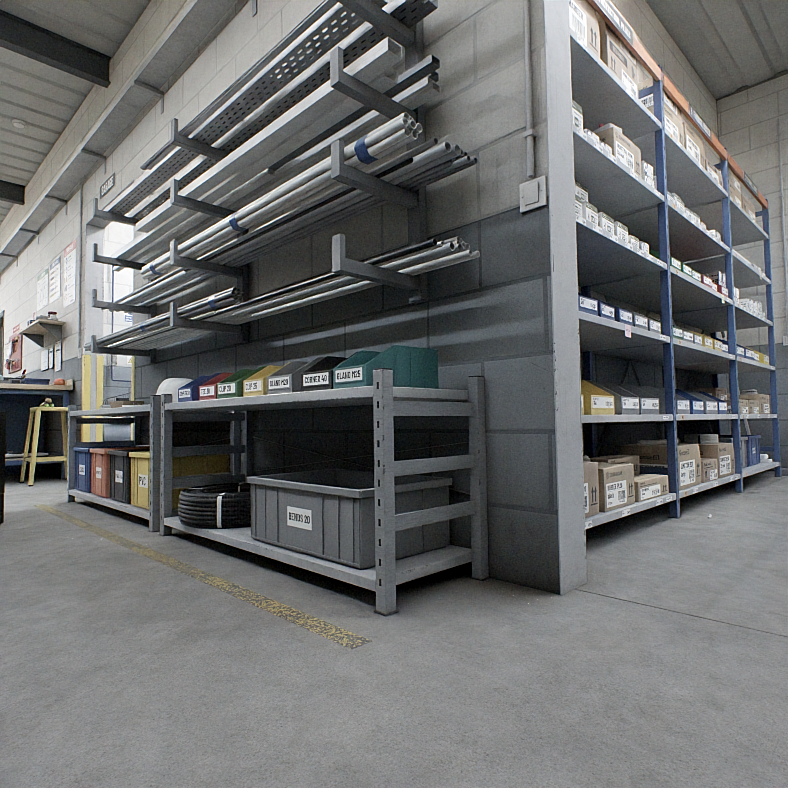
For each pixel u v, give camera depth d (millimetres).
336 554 1538
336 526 1540
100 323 4872
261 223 2665
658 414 2511
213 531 2030
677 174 3173
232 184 2411
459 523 1741
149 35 3821
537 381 1551
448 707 910
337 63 1633
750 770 737
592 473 2025
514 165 1623
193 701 942
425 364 1656
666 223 2651
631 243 2385
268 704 928
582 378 2929
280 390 1798
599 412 2074
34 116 5254
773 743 797
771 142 4808
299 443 2391
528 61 1574
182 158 2755
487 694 951
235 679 1020
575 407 1584
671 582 1581
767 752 775
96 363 4835
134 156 3985
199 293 3147
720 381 4802
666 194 2670
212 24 3004
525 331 1584
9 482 4712
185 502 2138
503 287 1643
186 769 756
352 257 2159
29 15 3963
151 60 3293
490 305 1675
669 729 836
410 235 1876
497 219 1664
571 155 1638
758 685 969
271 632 1247
